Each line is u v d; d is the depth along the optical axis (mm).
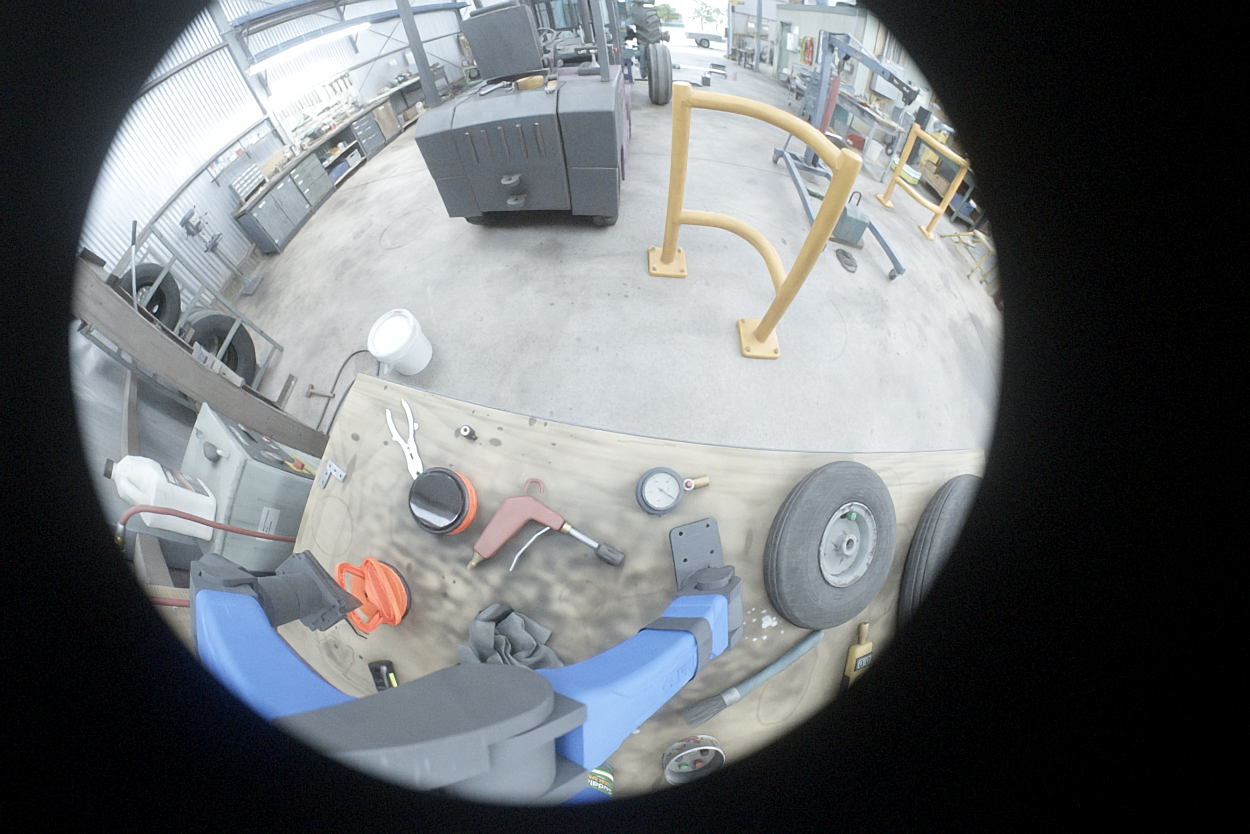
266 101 2513
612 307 1635
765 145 2457
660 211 2008
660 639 138
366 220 2926
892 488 235
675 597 209
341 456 498
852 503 221
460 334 1743
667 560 320
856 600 139
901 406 858
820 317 1301
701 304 1529
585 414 1350
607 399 1367
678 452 400
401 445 485
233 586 106
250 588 118
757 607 237
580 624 292
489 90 1400
